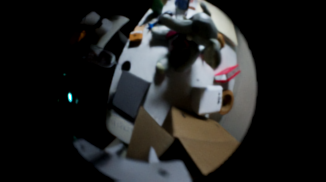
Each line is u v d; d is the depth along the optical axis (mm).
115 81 329
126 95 271
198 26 98
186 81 276
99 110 1292
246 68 145
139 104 270
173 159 290
